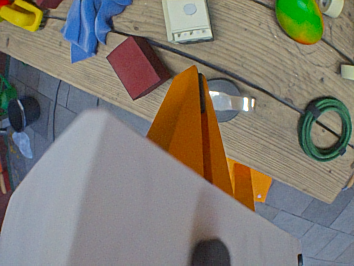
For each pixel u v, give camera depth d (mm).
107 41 312
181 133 69
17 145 1835
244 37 260
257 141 303
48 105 1510
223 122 280
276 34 246
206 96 105
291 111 274
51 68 358
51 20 325
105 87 339
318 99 255
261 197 1268
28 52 364
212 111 103
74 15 284
